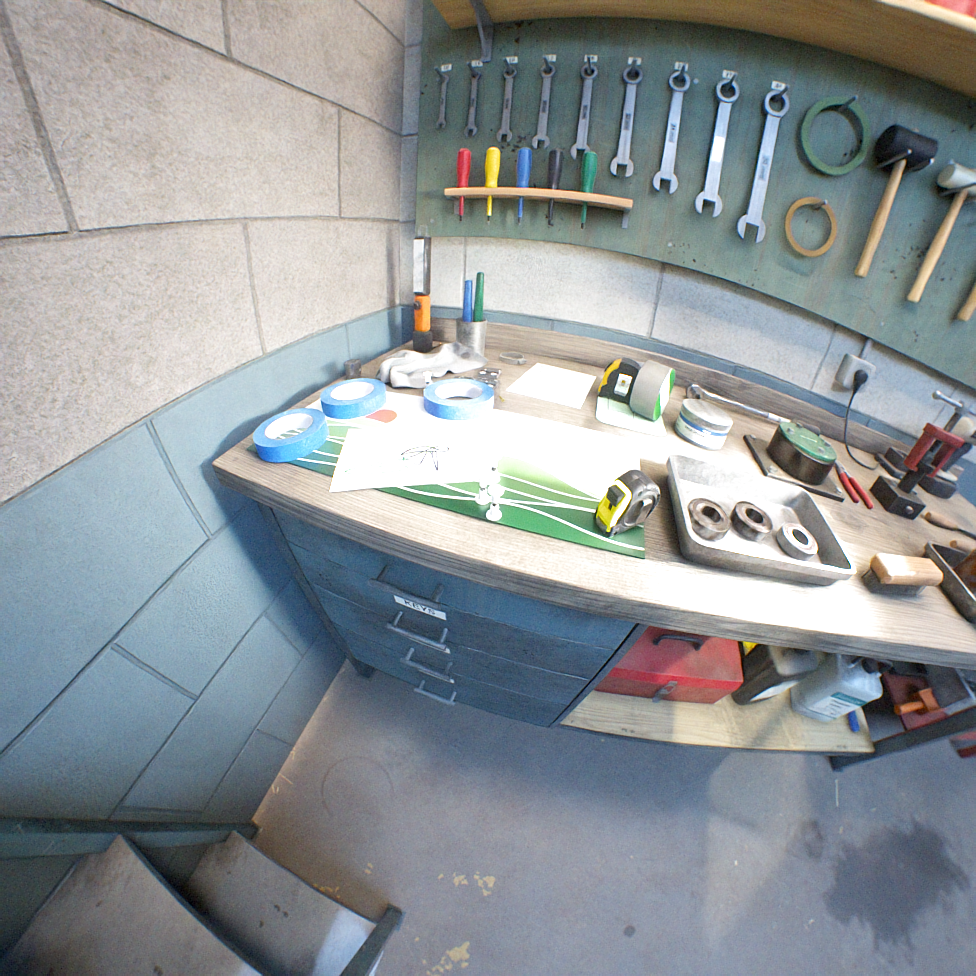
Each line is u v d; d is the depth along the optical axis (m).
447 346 0.750
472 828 0.639
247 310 0.440
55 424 0.204
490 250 0.742
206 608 0.470
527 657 0.516
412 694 0.960
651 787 0.721
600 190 0.557
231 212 0.333
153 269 0.264
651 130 0.441
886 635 0.230
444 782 0.742
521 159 0.522
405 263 0.814
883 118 0.254
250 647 0.588
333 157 0.453
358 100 0.423
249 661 0.584
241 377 0.474
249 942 0.280
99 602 0.272
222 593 0.508
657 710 0.769
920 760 0.570
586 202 0.556
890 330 0.465
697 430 0.525
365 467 0.421
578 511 0.383
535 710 0.689
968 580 0.238
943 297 0.366
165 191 0.233
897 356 0.506
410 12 0.378
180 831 0.322
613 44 0.347
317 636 0.848
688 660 0.733
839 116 0.287
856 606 0.267
